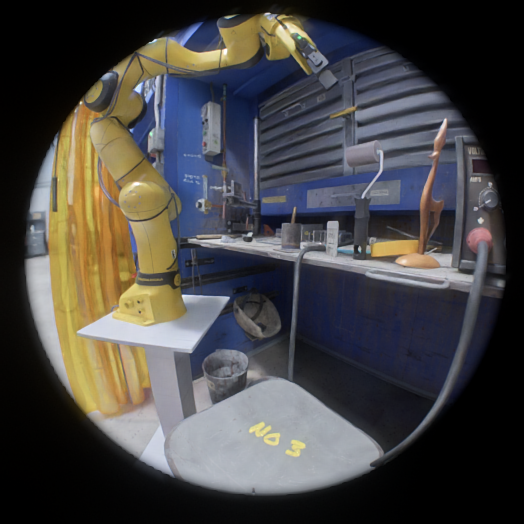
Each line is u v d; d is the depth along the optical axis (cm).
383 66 71.3
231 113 123.9
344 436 34.4
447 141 60.4
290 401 43.9
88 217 729.9
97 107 44.1
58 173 637.0
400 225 114.3
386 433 86.7
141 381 123.0
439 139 34.3
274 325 132.4
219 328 136.4
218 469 28.5
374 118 78.5
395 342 121.3
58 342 151.4
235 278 139.7
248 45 46.7
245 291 138.1
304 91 100.3
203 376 131.5
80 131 661.2
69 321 192.4
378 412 100.6
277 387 48.1
